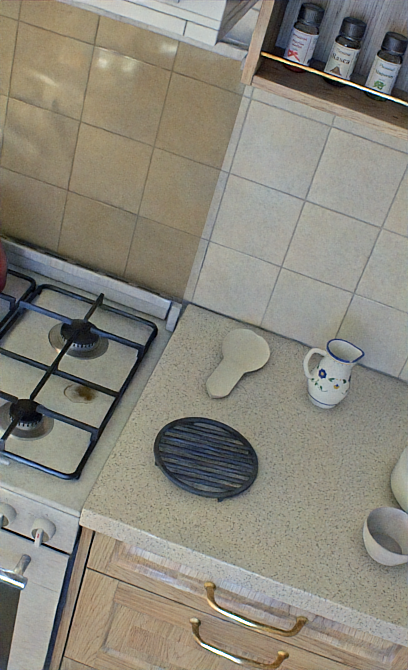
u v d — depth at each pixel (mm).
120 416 1524
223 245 1694
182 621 1437
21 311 1655
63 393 1533
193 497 1358
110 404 1542
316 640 1378
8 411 1456
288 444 1514
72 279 1784
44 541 1350
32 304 1645
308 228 1627
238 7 1061
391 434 1609
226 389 1581
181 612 1424
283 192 1601
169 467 1397
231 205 1641
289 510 1388
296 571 1290
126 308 1784
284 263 1681
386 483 1497
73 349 1636
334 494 1443
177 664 1511
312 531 1364
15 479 1347
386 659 1369
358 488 1470
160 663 1530
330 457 1515
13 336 1621
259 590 1284
